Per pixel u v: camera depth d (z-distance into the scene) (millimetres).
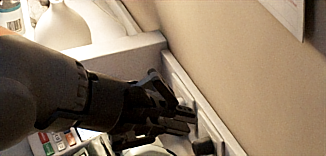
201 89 1722
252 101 1455
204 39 1626
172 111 1117
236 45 1465
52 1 1964
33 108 955
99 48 1862
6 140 958
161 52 1873
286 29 1247
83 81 1027
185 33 1736
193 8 1646
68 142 1768
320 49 1154
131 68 1877
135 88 1078
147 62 1883
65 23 1963
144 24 2041
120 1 2203
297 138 1304
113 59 1849
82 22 1995
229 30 1481
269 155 1438
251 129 1493
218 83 1608
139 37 1892
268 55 1337
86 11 2276
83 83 1026
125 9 2163
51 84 996
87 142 1759
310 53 1187
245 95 1481
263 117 1422
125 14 2140
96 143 1700
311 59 1189
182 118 1132
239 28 1432
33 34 2186
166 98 1100
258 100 1426
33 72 977
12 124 944
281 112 1341
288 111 1313
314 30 1158
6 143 964
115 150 1133
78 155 1704
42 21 1980
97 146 1692
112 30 2177
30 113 954
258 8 1331
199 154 1626
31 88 968
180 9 1730
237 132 1569
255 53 1388
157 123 1139
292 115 1301
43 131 1034
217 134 1607
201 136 1700
